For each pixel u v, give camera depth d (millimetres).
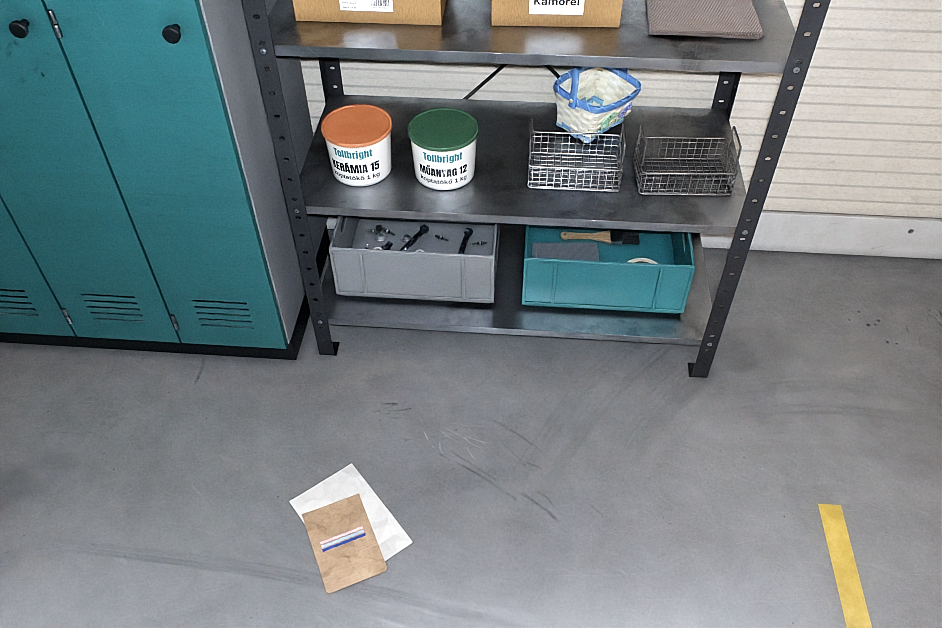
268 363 2125
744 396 2037
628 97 1861
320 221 2276
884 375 2077
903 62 1952
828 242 2356
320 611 1673
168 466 1914
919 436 1950
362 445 1949
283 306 1967
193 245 1785
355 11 1537
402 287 2044
